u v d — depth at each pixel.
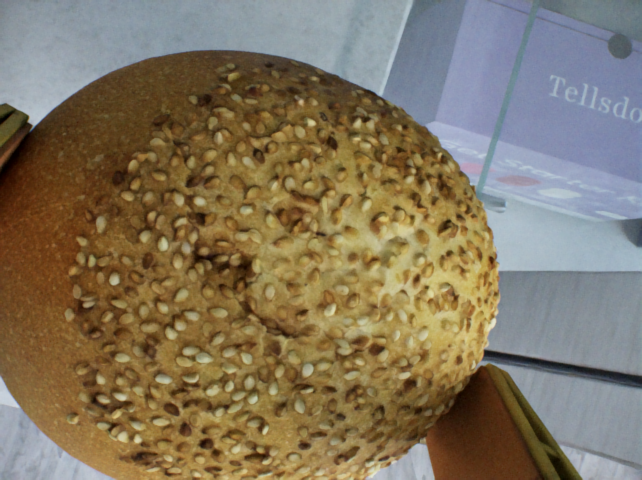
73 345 0.126
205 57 0.141
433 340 0.136
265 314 0.127
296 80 0.138
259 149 0.129
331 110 0.136
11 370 0.133
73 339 0.126
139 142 0.129
